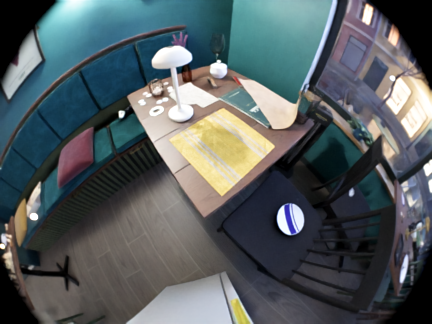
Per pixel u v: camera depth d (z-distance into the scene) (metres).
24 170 0.375
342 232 0.555
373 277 0.114
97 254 0.782
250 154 0.387
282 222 0.559
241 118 0.461
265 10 0.543
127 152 0.803
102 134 0.799
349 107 1.041
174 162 0.369
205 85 0.570
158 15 0.515
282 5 0.418
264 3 0.487
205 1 0.550
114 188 0.974
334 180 0.841
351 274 0.678
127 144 0.771
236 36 0.946
